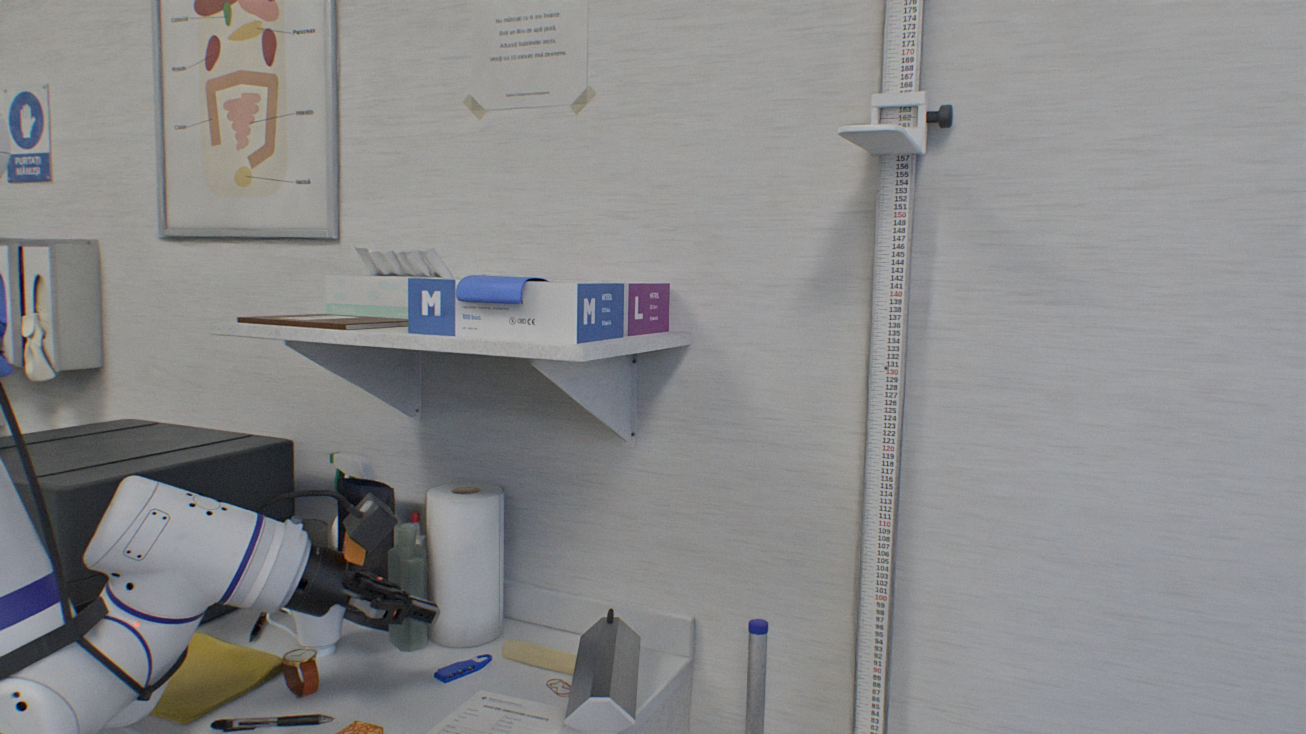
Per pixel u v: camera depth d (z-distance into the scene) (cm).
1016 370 107.7
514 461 139.2
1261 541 98.6
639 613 130.0
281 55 151.6
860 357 115.4
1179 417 100.9
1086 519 105.8
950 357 110.8
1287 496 97.3
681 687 125.8
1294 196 94.8
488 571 129.6
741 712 126.5
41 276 173.9
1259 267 96.6
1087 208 103.1
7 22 182.6
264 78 153.6
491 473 141.2
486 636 130.4
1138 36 99.6
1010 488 109.1
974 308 109.1
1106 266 102.8
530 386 136.9
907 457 113.9
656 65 123.9
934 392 111.9
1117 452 103.8
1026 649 109.8
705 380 124.7
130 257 172.7
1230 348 98.3
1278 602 98.4
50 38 177.3
